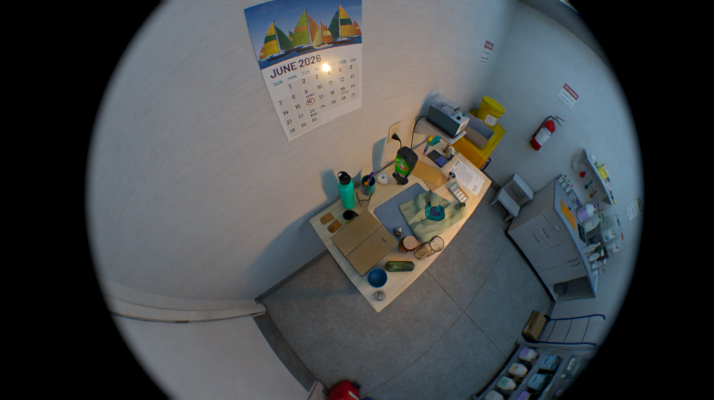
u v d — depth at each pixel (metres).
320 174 0.685
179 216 0.291
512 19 0.466
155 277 0.241
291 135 0.449
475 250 1.559
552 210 0.885
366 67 0.425
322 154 0.607
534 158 1.230
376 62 0.428
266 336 0.926
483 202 1.873
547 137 0.893
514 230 1.430
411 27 0.361
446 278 1.429
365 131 0.673
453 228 0.825
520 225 1.331
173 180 0.231
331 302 1.332
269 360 0.705
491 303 1.225
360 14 0.259
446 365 0.930
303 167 0.586
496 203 1.864
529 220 1.195
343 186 0.700
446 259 1.531
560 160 0.902
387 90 0.562
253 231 0.619
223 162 0.338
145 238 0.183
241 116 0.298
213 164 0.316
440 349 1.044
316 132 0.510
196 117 0.207
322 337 1.145
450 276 1.437
